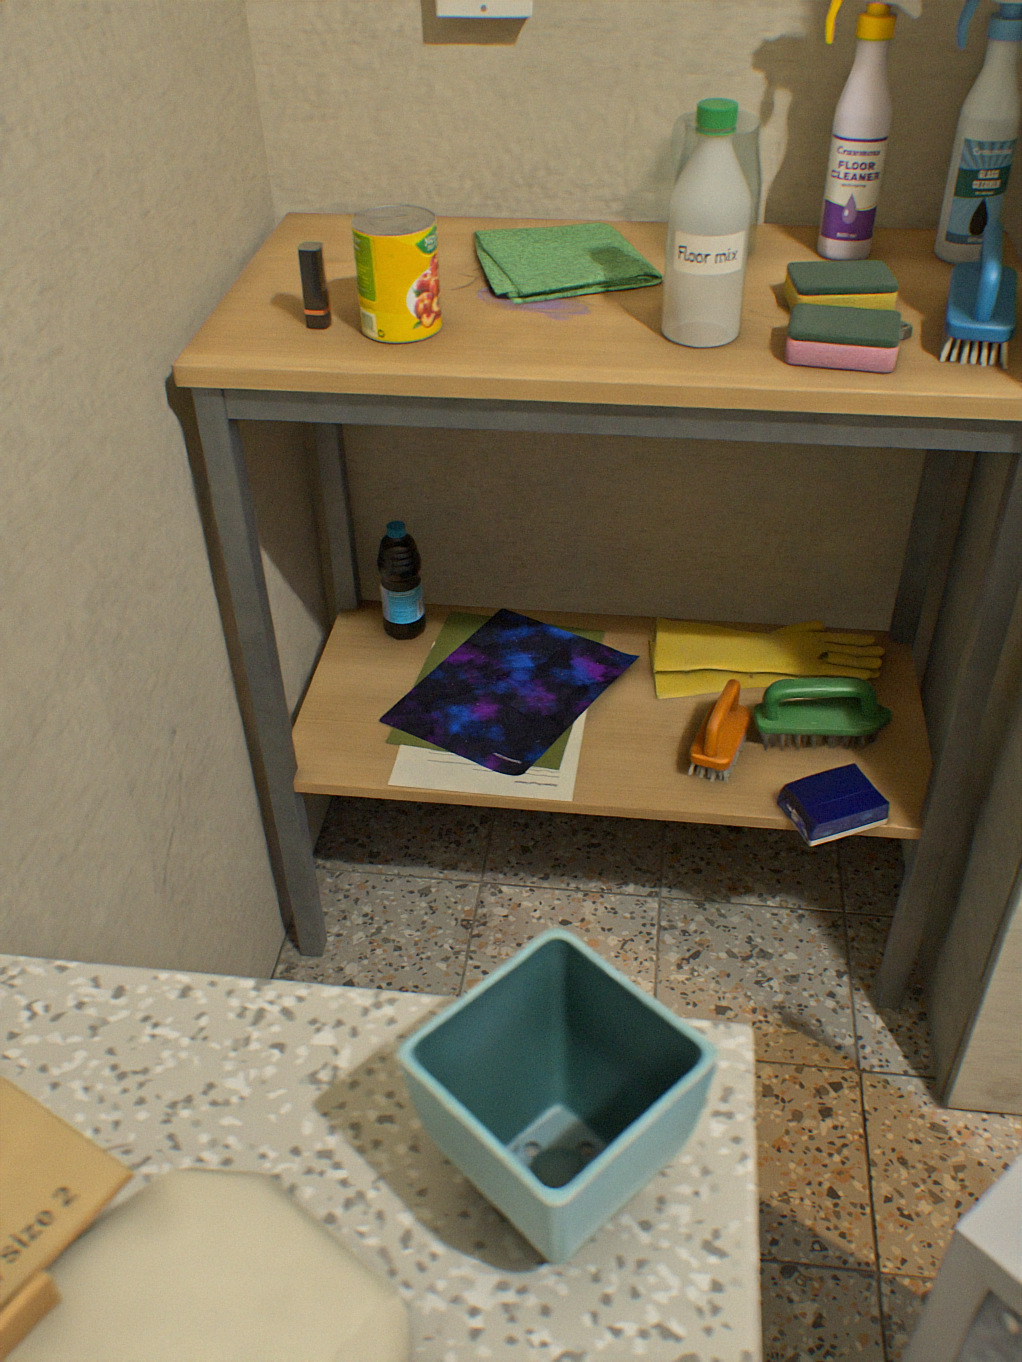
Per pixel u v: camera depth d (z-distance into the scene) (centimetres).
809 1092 152.7
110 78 104.6
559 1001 53.3
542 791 148.0
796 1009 162.0
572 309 123.5
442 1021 48.3
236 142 134.6
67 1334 40.1
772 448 159.3
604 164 140.3
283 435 157.6
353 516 173.6
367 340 118.9
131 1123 55.1
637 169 140.2
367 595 181.8
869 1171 145.0
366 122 140.7
